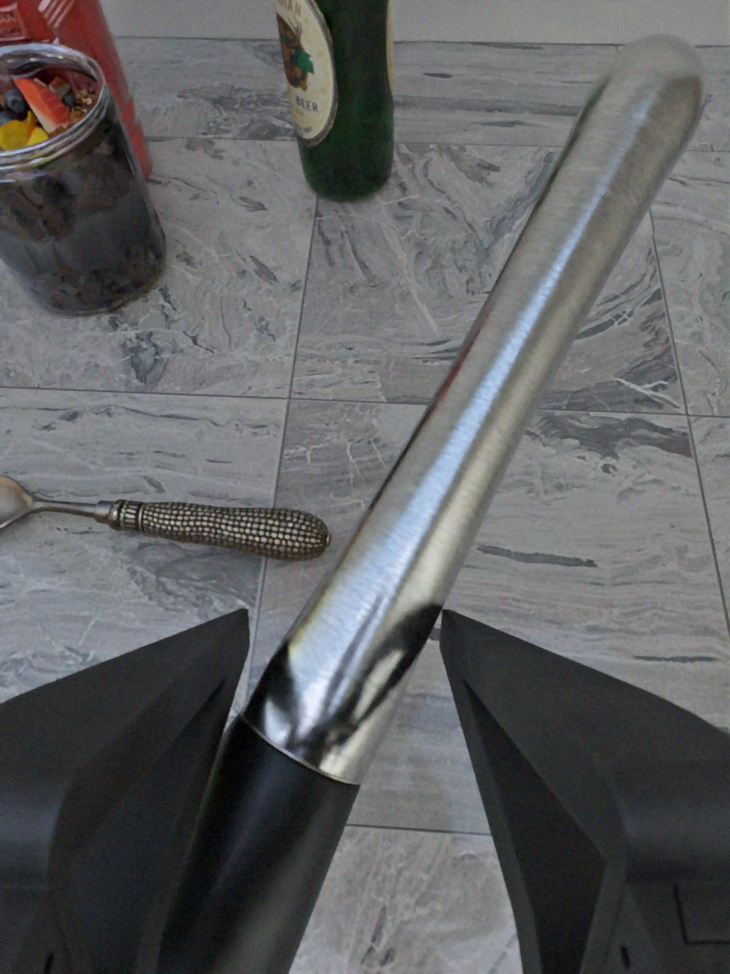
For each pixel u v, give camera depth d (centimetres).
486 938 22.2
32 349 34.4
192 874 11.2
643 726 8.1
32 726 7.8
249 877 11.1
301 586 28.1
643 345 33.7
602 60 45.2
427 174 40.1
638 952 6.3
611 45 46.0
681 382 32.6
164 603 27.9
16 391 33.1
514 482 30.2
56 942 6.6
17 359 34.1
